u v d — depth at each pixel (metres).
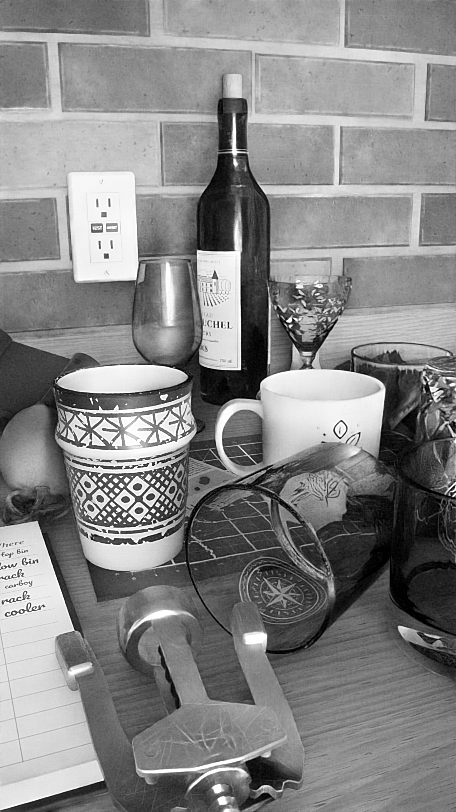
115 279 0.739
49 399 0.504
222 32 0.707
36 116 0.678
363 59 0.764
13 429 0.456
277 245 0.790
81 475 0.375
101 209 0.712
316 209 0.794
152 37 0.690
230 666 0.317
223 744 0.231
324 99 0.759
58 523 0.461
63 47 0.665
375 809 0.239
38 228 0.706
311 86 0.751
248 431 0.637
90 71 0.679
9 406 0.526
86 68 0.677
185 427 0.381
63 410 0.370
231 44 0.716
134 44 0.687
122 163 0.713
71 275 0.730
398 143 0.802
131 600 0.305
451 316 0.872
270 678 0.279
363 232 0.820
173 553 0.403
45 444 0.448
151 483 0.374
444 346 0.881
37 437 0.449
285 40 0.729
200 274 0.689
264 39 0.722
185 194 0.744
